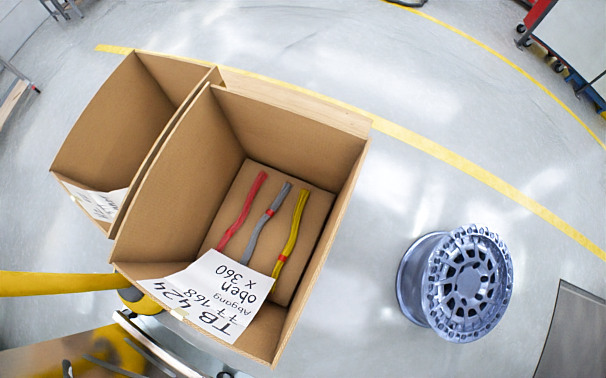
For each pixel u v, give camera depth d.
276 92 0.925
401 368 0.713
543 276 0.819
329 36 1.259
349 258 0.864
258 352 0.304
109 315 0.715
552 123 1.176
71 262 0.771
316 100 0.916
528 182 0.997
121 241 0.334
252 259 0.673
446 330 0.572
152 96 0.653
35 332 0.583
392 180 0.970
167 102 0.739
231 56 1.186
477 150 1.041
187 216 0.557
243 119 0.529
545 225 0.914
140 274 0.350
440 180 0.978
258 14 1.338
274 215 0.718
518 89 1.248
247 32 1.264
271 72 1.143
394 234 0.897
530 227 0.911
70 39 1.436
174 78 0.566
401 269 0.837
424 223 0.913
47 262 0.747
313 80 1.130
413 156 1.011
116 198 0.547
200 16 1.351
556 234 0.896
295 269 0.668
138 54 0.498
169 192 0.448
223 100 0.476
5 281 0.177
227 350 0.726
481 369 0.682
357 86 1.127
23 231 0.779
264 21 1.306
